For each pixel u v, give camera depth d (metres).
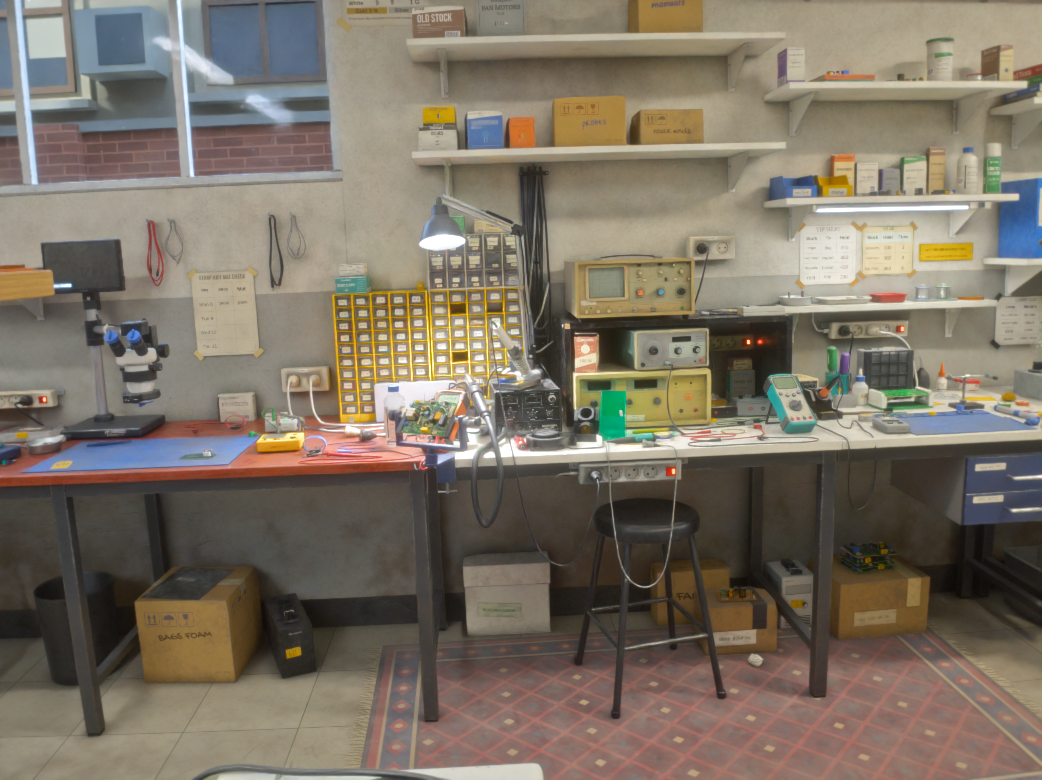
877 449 2.299
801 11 2.738
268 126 5.864
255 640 2.830
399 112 2.734
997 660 2.577
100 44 5.894
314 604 2.996
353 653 2.807
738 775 2.072
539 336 2.828
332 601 2.997
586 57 2.720
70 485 2.213
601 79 2.746
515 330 2.714
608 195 2.809
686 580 2.909
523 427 2.439
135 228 2.755
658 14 2.516
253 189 2.753
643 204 2.819
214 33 6.178
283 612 2.742
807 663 2.616
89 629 2.308
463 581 3.007
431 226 2.367
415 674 2.644
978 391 2.888
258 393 2.863
